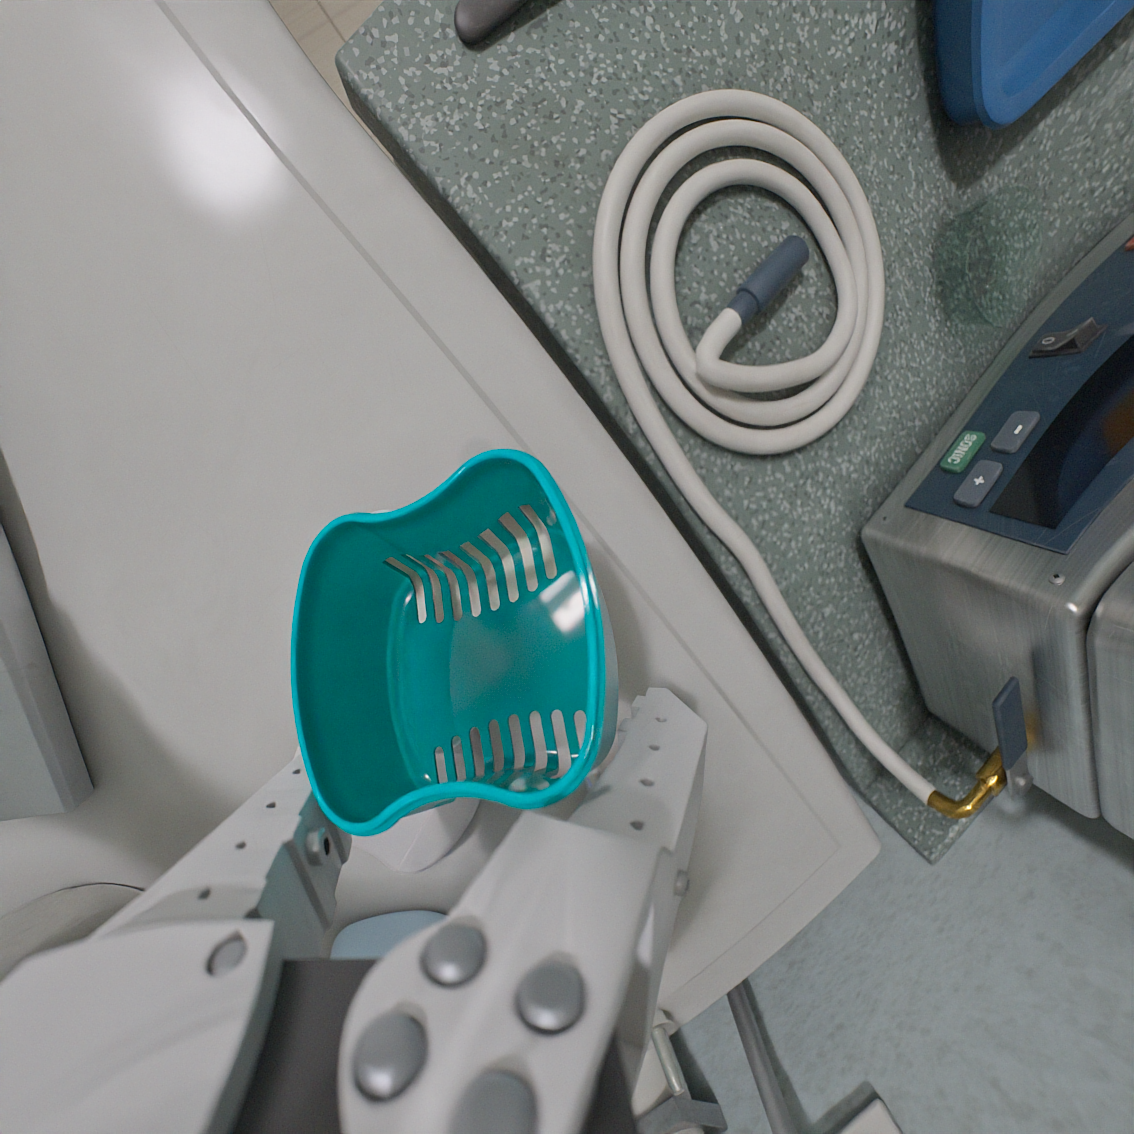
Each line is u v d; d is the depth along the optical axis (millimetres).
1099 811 202
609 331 197
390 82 153
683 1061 317
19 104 84
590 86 171
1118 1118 194
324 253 106
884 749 283
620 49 168
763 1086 234
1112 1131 193
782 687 188
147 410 104
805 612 278
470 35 150
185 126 89
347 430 121
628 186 180
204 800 139
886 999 258
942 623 229
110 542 110
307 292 108
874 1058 242
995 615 181
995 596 174
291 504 122
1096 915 221
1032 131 225
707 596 163
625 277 193
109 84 85
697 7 169
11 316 91
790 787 204
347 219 105
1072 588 143
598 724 66
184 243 95
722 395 216
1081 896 228
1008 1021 218
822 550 268
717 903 217
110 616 115
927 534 215
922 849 285
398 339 118
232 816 66
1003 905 247
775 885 226
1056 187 240
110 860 135
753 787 197
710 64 178
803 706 323
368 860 161
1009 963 230
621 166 177
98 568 111
